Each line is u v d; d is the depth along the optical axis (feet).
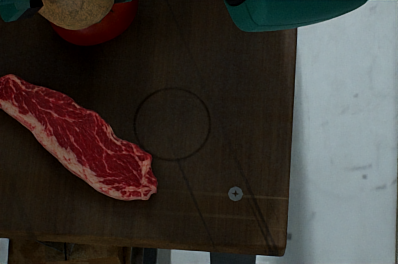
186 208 2.638
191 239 2.616
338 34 5.714
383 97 5.612
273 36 2.759
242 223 2.625
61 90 2.729
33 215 2.640
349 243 5.402
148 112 2.708
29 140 2.693
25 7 1.868
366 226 5.425
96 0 1.926
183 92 2.721
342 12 1.569
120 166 2.636
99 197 2.649
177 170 2.665
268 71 2.733
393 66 5.659
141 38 2.764
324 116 5.589
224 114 2.703
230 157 2.672
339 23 5.731
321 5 1.520
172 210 2.637
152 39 2.762
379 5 5.756
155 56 2.749
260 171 2.660
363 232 5.416
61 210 2.642
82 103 2.718
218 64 2.740
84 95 2.724
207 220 2.628
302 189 5.484
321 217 5.442
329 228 5.425
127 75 2.737
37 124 2.673
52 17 1.959
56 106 2.679
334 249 5.395
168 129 2.695
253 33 2.762
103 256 4.714
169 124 2.698
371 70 5.655
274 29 1.517
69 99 2.687
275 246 2.609
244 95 2.716
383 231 5.416
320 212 5.449
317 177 5.500
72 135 2.660
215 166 2.666
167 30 2.769
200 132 2.691
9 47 2.764
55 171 2.670
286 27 1.523
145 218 2.633
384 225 5.424
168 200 2.644
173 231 2.622
